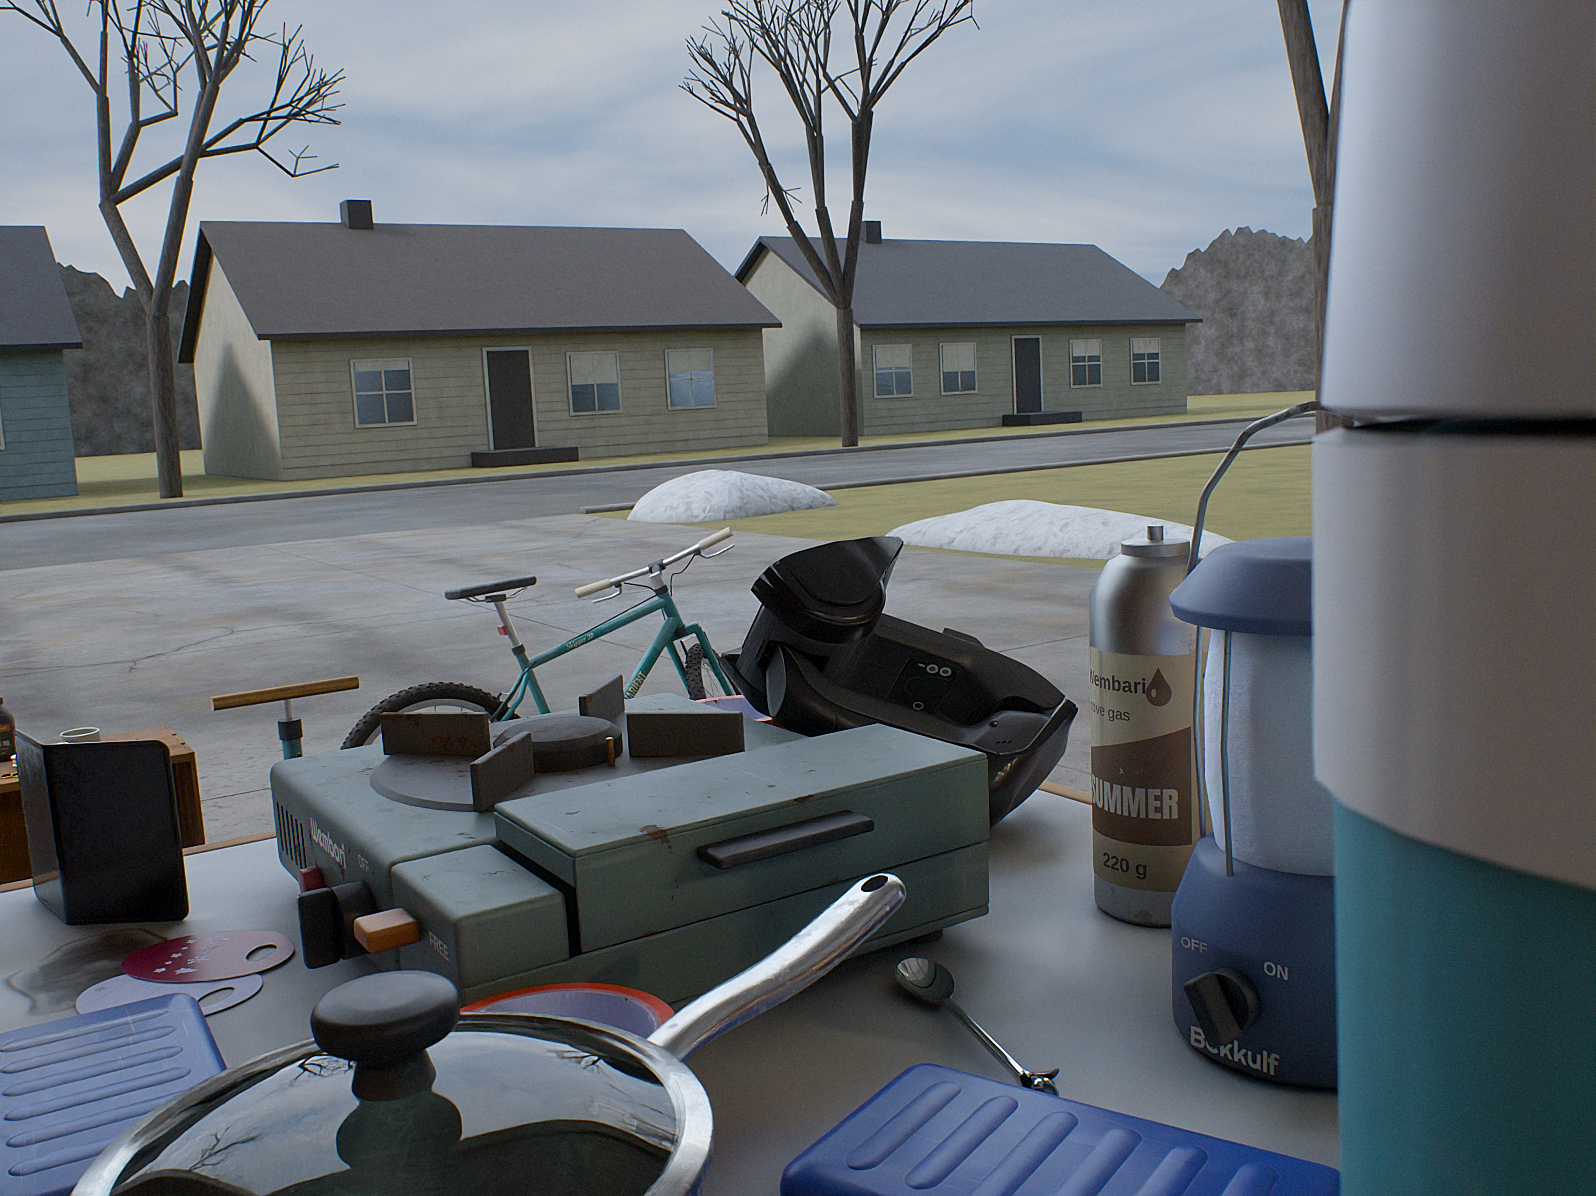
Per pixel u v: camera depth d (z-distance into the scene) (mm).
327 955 637
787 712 834
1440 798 115
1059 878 775
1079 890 755
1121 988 630
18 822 2915
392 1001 344
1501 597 108
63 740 2787
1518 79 104
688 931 598
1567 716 104
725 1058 582
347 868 677
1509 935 112
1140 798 689
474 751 793
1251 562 528
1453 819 114
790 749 707
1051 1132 444
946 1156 433
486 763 685
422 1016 339
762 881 615
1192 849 689
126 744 759
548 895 566
